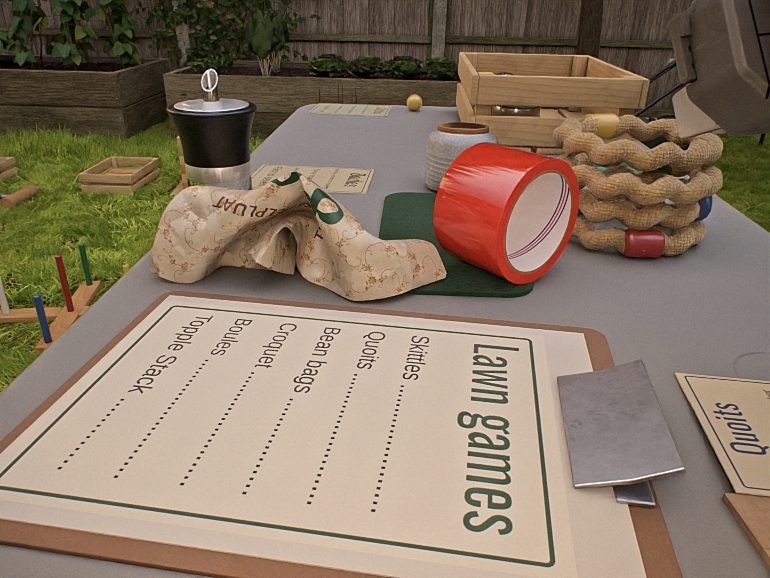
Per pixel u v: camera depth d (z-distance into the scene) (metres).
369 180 0.740
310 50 4.755
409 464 0.295
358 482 0.284
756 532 0.262
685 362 0.389
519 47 4.665
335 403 0.337
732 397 0.352
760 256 0.550
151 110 4.397
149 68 4.338
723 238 0.589
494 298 0.465
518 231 0.516
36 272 2.171
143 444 0.304
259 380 0.356
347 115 1.119
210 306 0.436
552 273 0.508
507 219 0.433
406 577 0.239
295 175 0.446
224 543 0.252
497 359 0.381
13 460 0.292
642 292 0.479
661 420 0.299
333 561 0.245
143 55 4.832
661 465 0.275
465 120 0.926
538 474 0.291
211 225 0.445
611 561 0.247
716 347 0.407
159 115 4.537
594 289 0.482
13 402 0.339
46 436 0.308
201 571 0.241
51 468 0.288
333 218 0.438
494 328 0.416
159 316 0.422
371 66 4.054
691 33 0.207
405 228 0.586
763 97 0.194
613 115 0.616
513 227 0.521
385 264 0.444
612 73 0.962
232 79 3.842
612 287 0.486
